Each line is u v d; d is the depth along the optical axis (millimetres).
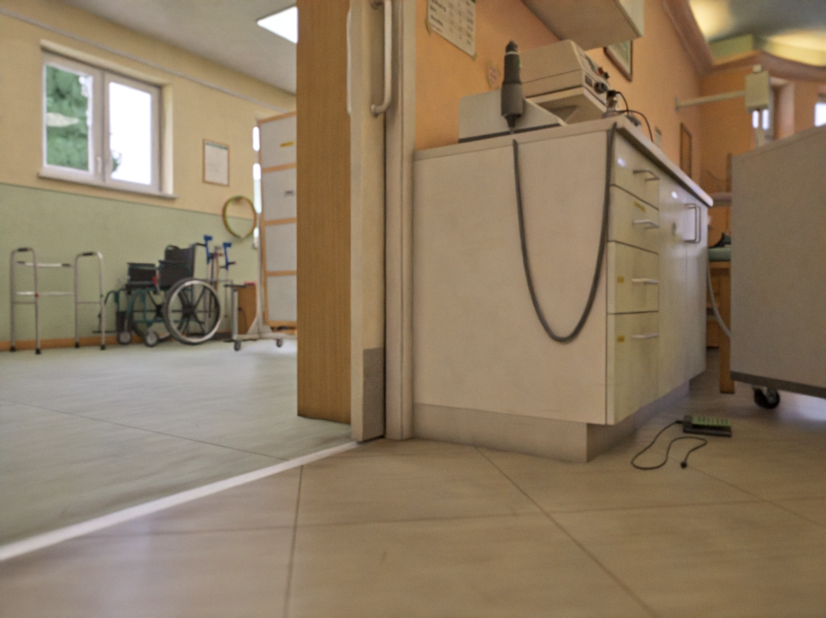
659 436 1724
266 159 4775
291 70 6501
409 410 1698
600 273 1404
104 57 5312
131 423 1907
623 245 1446
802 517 1076
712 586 815
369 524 1041
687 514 1091
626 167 1463
